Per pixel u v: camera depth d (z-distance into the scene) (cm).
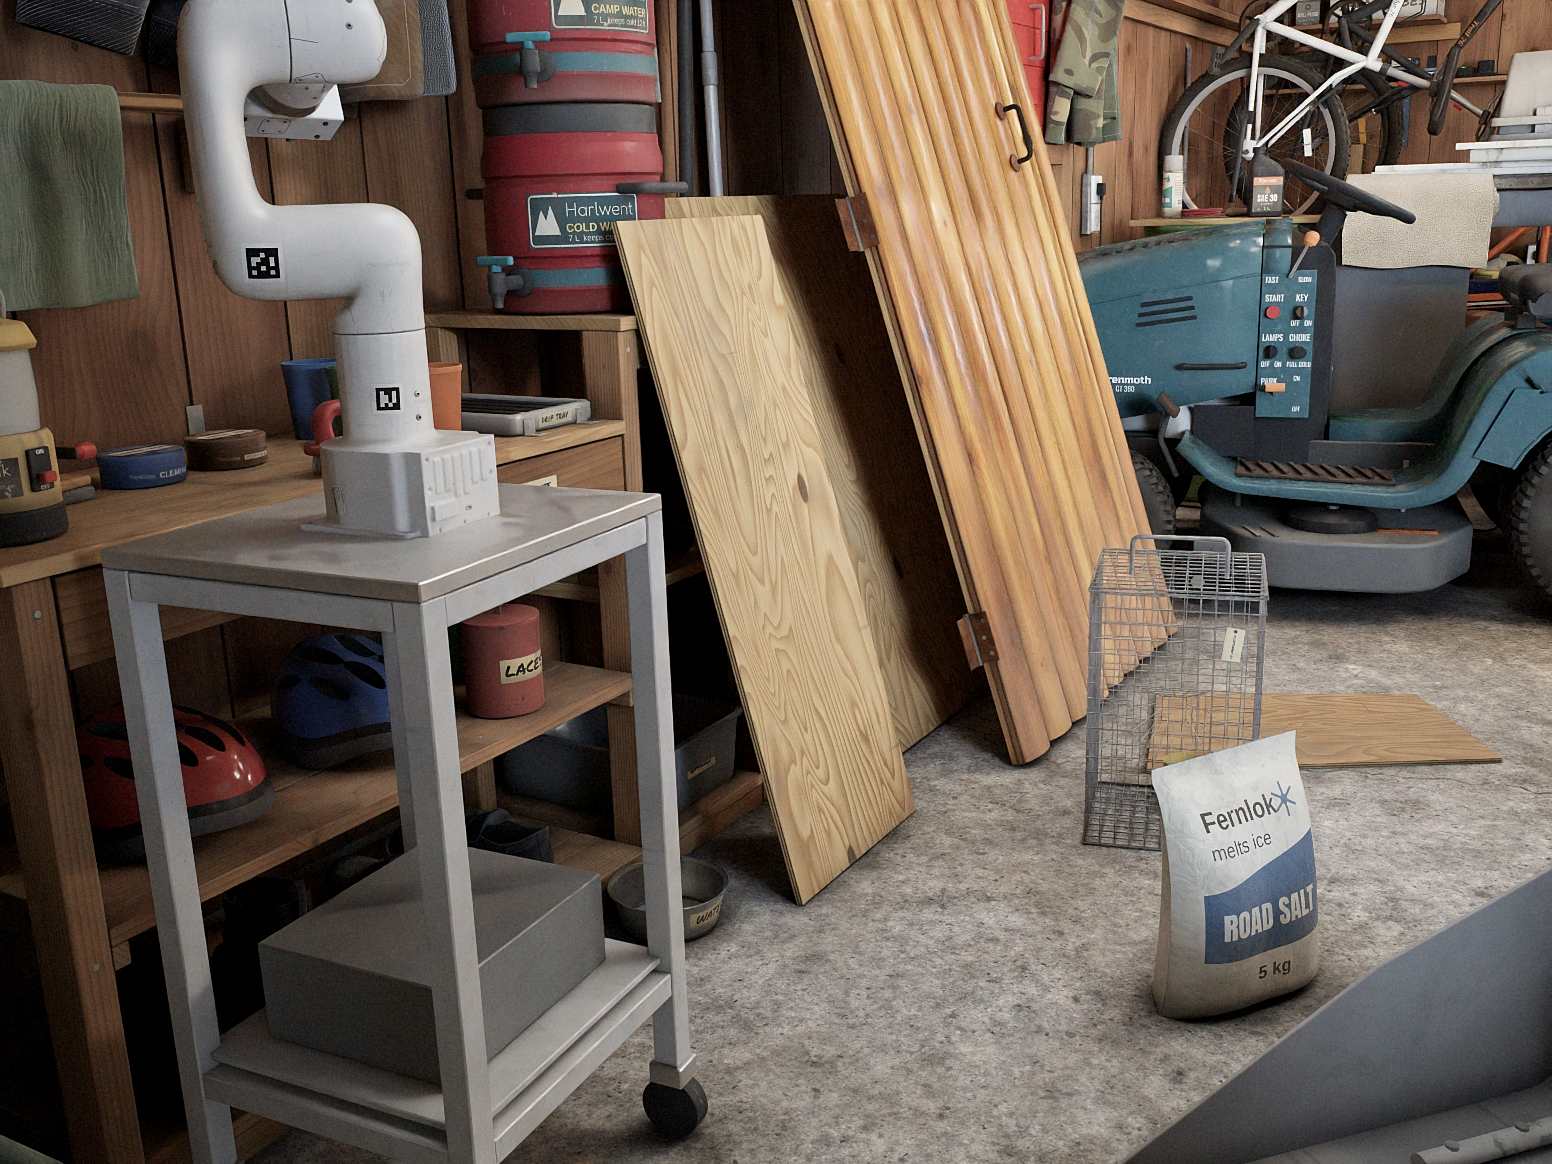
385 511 126.6
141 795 131.3
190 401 187.6
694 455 205.0
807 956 196.1
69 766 133.9
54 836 133.4
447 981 120.0
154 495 157.0
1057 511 287.1
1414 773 250.5
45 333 169.3
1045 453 289.8
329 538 127.5
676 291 207.7
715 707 244.3
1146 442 377.0
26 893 138.1
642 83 204.2
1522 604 347.8
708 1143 157.7
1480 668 303.2
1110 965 191.4
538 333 244.5
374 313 125.8
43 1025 174.7
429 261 221.1
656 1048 156.6
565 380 247.4
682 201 255.6
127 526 141.4
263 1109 134.7
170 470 162.5
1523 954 156.7
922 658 280.7
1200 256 356.3
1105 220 486.8
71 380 172.7
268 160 194.0
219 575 120.1
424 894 118.7
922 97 274.6
